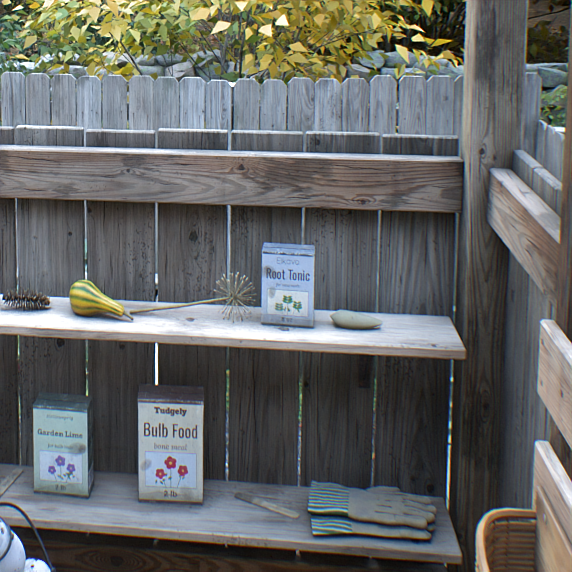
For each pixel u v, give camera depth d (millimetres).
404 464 1968
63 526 1859
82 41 7651
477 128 1787
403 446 1964
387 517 1806
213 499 1921
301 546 1792
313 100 5408
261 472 2015
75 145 1998
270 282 1834
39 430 1930
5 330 1864
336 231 1936
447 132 5316
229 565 2010
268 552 2021
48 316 1897
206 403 2018
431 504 1898
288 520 1851
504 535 1271
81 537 2076
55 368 2059
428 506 1839
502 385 1832
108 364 2040
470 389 1842
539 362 1278
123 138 1981
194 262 1988
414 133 5345
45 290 2043
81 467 1922
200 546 2042
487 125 1783
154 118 5555
